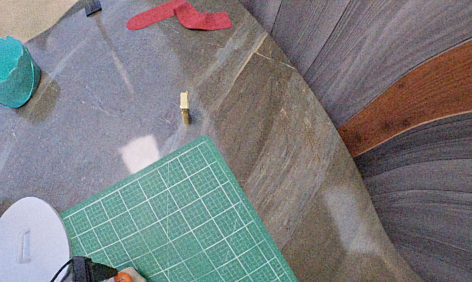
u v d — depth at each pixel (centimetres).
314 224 46.0
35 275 37.6
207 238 44.7
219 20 64.0
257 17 71.5
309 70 60.6
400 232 63.5
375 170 69.1
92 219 44.8
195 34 62.1
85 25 63.8
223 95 55.8
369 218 45.9
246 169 50.1
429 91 28.6
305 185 49.1
